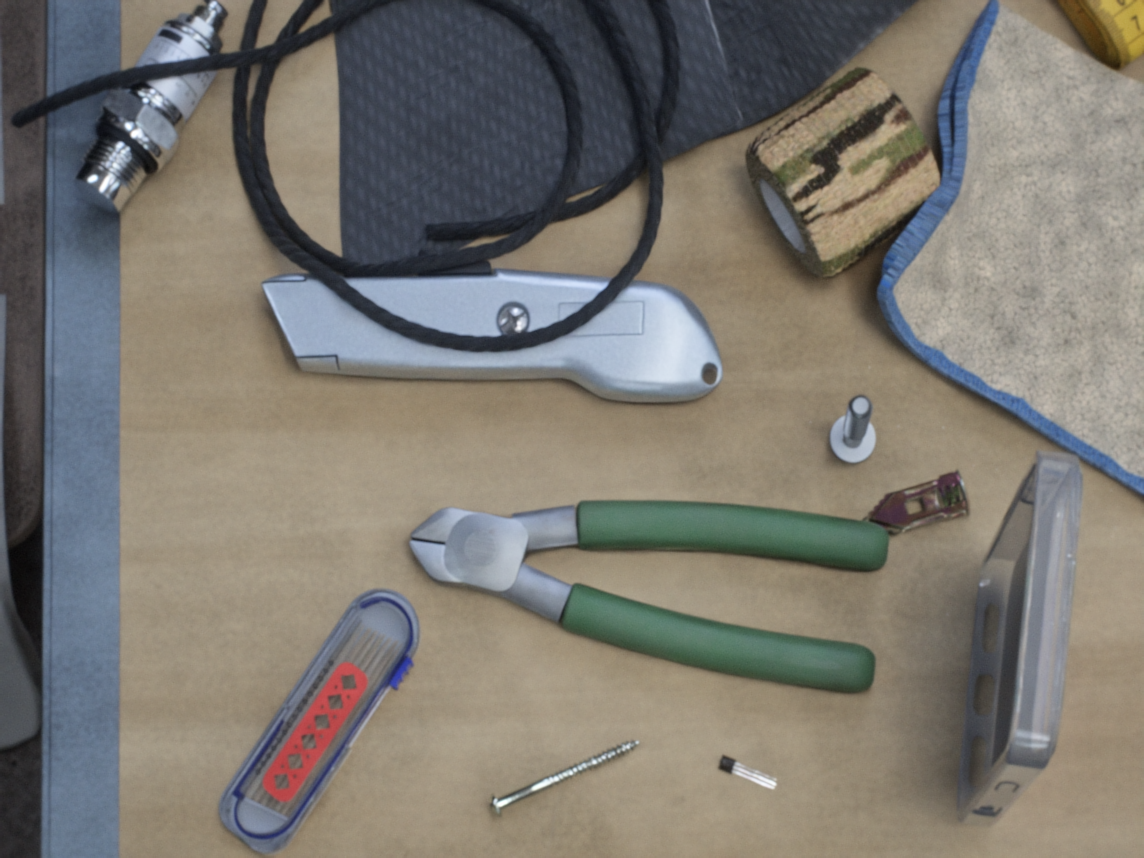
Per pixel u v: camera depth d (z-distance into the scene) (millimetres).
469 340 969
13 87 1620
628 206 1003
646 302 975
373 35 1018
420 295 978
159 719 972
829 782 960
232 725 970
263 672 974
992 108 992
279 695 972
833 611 972
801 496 980
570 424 988
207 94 1017
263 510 985
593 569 977
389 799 964
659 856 957
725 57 1010
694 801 960
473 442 988
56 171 1012
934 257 972
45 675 975
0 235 1603
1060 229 983
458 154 1008
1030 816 955
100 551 983
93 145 989
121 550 984
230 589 980
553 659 971
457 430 989
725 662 955
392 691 971
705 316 994
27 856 1674
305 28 1021
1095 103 993
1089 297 976
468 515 970
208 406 993
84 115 1016
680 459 984
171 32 997
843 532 961
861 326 992
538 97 1011
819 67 1000
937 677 966
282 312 979
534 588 965
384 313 972
